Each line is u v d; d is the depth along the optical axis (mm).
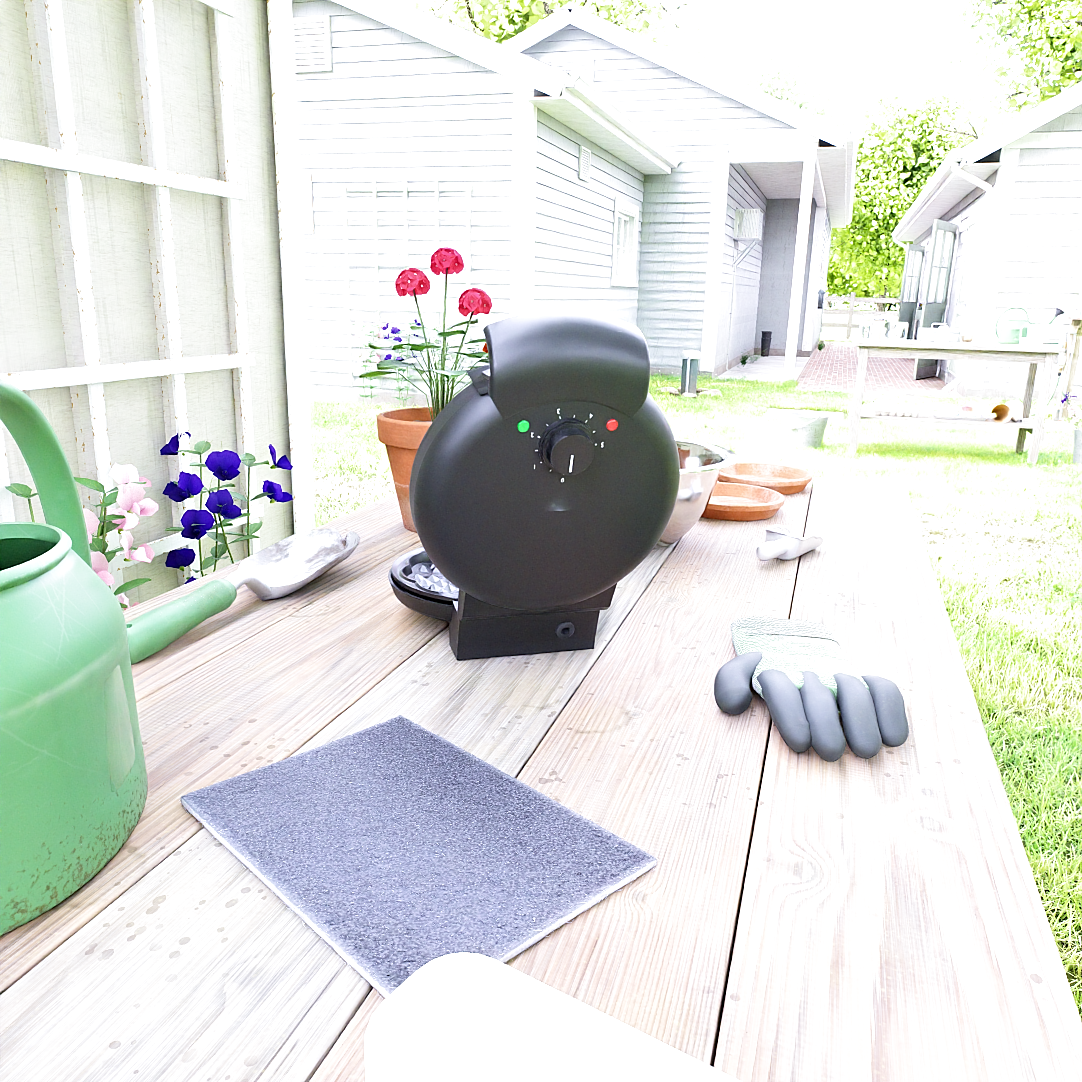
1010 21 28245
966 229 11643
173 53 1920
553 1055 296
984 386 9939
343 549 982
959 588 3258
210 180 1989
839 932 431
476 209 7521
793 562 1031
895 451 6340
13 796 406
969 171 9740
